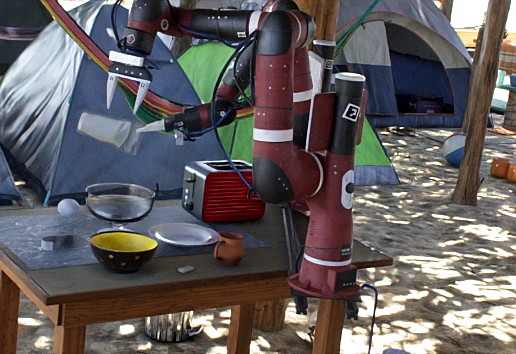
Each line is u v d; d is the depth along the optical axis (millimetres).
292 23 2567
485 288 5385
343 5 9984
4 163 5951
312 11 4106
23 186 6417
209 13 2791
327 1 4099
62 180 6059
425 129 10190
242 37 2756
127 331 4297
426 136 9727
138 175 6319
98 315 2779
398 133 9679
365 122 7619
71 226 3210
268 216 3573
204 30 2794
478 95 6938
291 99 2578
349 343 4434
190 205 3397
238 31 2748
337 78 2652
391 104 10068
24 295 4588
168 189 6390
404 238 6175
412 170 8156
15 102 7151
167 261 2969
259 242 3251
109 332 4275
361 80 2642
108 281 2753
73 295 2635
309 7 4100
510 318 4982
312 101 2602
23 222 3201
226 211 3399
